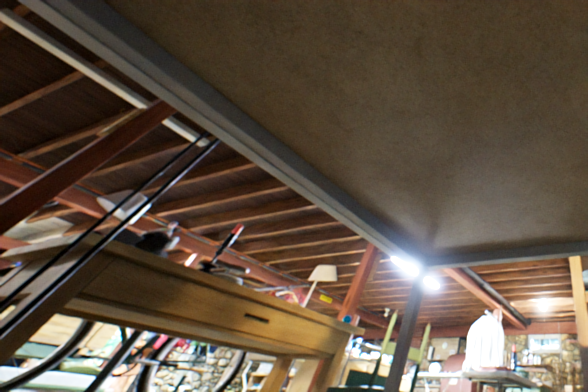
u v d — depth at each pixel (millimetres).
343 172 651
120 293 1220
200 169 3197
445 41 415
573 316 6564
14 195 1201
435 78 461
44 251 1219
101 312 1391
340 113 523
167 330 1663
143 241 1379
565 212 733
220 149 3000
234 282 1637
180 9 397
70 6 369
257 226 4158
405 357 792
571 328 6533
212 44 434
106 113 2693
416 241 890
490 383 3540
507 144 563
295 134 568
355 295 2647
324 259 4908
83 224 4311
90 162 1399
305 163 625
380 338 7723
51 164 3323
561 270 4640
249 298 1611
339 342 2093
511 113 506
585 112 498
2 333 334
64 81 2204
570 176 627
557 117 508
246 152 569
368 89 482
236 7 392
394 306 6473
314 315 1906
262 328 1669
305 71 461
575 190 663
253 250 4441
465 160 603
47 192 1274
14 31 2101
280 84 482
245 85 486
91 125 2775
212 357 7539
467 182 658
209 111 490
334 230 4142
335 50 432
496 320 5464
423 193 698
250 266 4764
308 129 556
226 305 1538
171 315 1357
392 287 5458
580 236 822
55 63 2312
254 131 540
